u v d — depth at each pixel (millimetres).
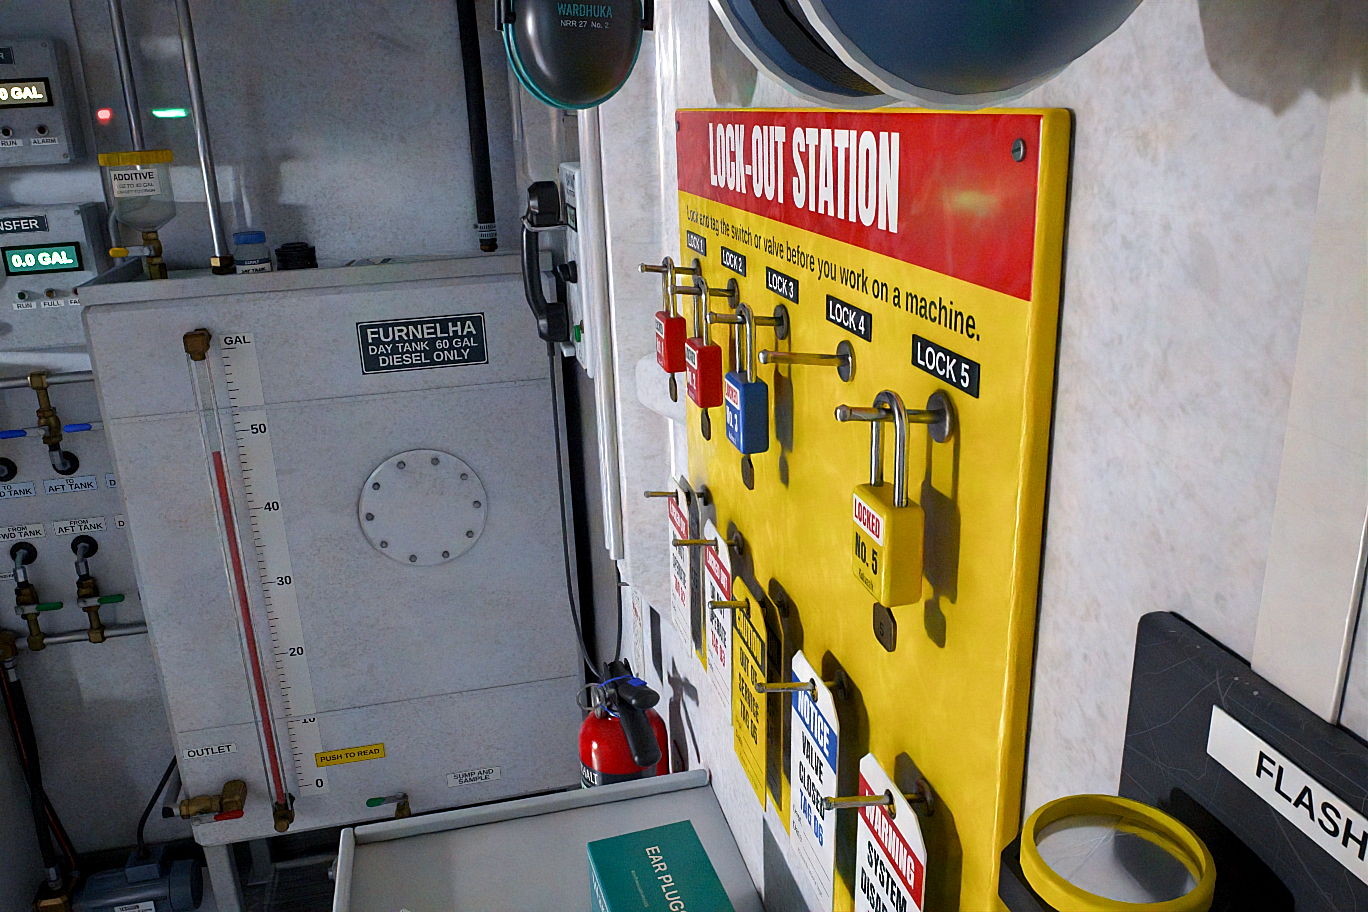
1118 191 336
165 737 2196
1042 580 406
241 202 1929
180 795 2242
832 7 186
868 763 528
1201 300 304
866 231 507
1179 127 305
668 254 977
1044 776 420
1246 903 293
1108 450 356
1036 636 415
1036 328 374
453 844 995
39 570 2026
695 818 1020
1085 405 366
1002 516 407
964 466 434
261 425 1683
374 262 1861
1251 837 288
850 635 589
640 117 945
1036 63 182
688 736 1168
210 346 1631
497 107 1982
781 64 238
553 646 1916
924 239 448
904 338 478
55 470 1977
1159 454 330
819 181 561
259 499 1716
